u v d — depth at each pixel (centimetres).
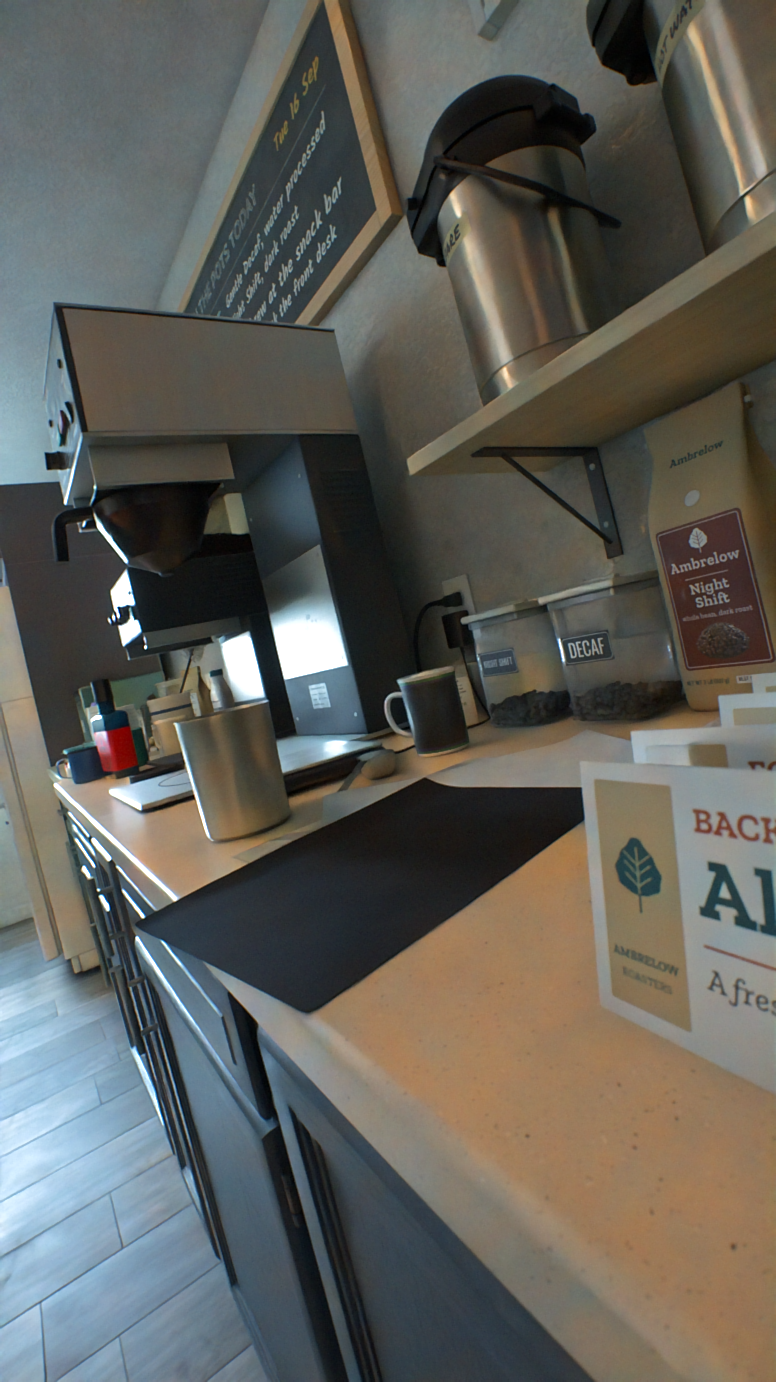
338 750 79.5
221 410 94.6
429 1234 22.3
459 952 27.1
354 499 105.6
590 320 59.7
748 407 57.3
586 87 69.9
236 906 39.1
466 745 76.9
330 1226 35.3
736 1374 10.0
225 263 153.8
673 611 64.7
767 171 40.4
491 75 80.2
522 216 59.7
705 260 41.6
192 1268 108.0
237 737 56.7
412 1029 22.2
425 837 44.3
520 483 91.7
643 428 73.7
